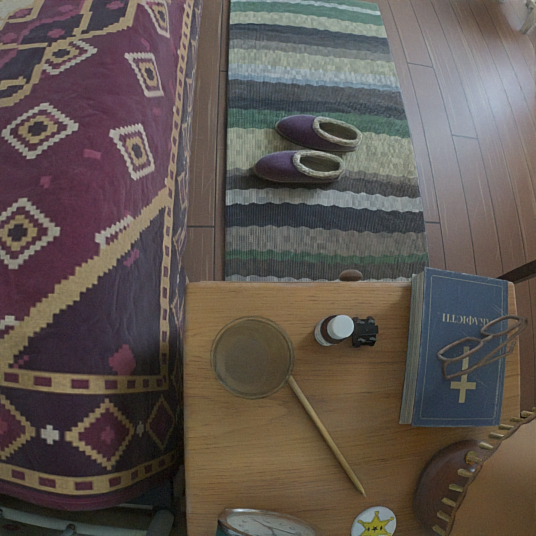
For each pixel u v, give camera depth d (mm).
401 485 443
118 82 590
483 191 1313
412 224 1254
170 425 663
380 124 1336
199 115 1310
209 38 1397
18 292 482
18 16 596
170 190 740
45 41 585
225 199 1244
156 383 632
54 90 559
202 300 486
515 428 301
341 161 1216
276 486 438
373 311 494
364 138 1317
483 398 437
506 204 1309
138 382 577
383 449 454
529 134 1401
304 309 490
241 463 443
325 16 1453
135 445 542
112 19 617
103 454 478
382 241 1234
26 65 565
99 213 532
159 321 667
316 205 1249
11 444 447
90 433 470
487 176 1330
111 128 567
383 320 492
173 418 681
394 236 1240
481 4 1596
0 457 443
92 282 513
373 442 456
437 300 462
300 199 1250
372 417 463
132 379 560
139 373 583
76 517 774
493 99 1426
